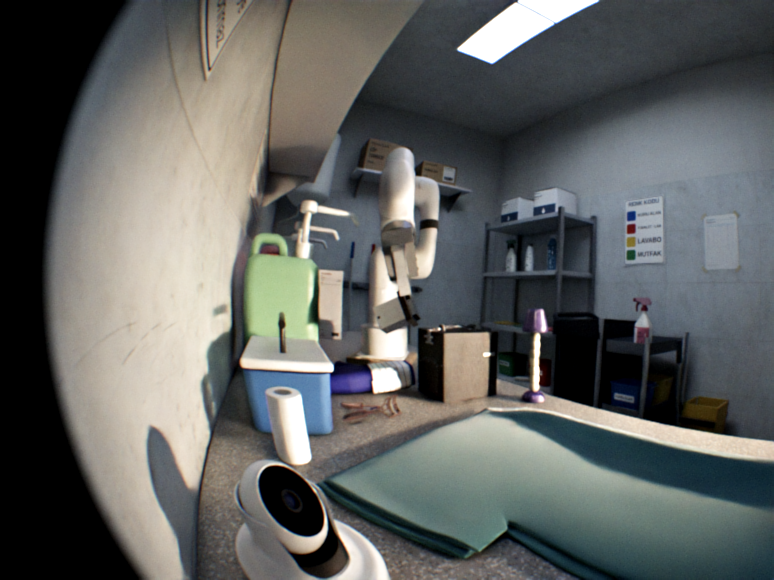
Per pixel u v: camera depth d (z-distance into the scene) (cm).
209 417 22.0
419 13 145.8
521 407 57.9
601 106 250.1
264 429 28.1
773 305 156.3
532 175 302.7
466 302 313.7
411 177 70.2
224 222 35.9
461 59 201.2
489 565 17.8
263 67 30.9
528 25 163.1
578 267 258.3
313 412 33.4
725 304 177.6
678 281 200.6
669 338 192.9
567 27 167.8
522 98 259.4
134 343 6.4
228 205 37.0
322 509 12.2
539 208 250.0
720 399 165.9
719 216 182.4
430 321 289.6
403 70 206.0
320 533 10.6
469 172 315.2
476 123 304.7
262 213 101.6
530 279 294.9
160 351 10.8
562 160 277.2
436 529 20.2
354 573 10.8
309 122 66.8
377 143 230.2
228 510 11.4
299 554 9.9
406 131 270.7
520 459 36.0
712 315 183.0
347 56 45.0
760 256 163.5
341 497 21.5
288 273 54.7
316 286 59.8
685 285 197.1
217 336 33.6
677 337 198.1
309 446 30.0
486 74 222.7
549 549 20.1
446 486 27.8
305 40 36.0
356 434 37.5
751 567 13.0
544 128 296.1
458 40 178.9
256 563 6.8
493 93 251.0
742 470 27.5
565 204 246.6
